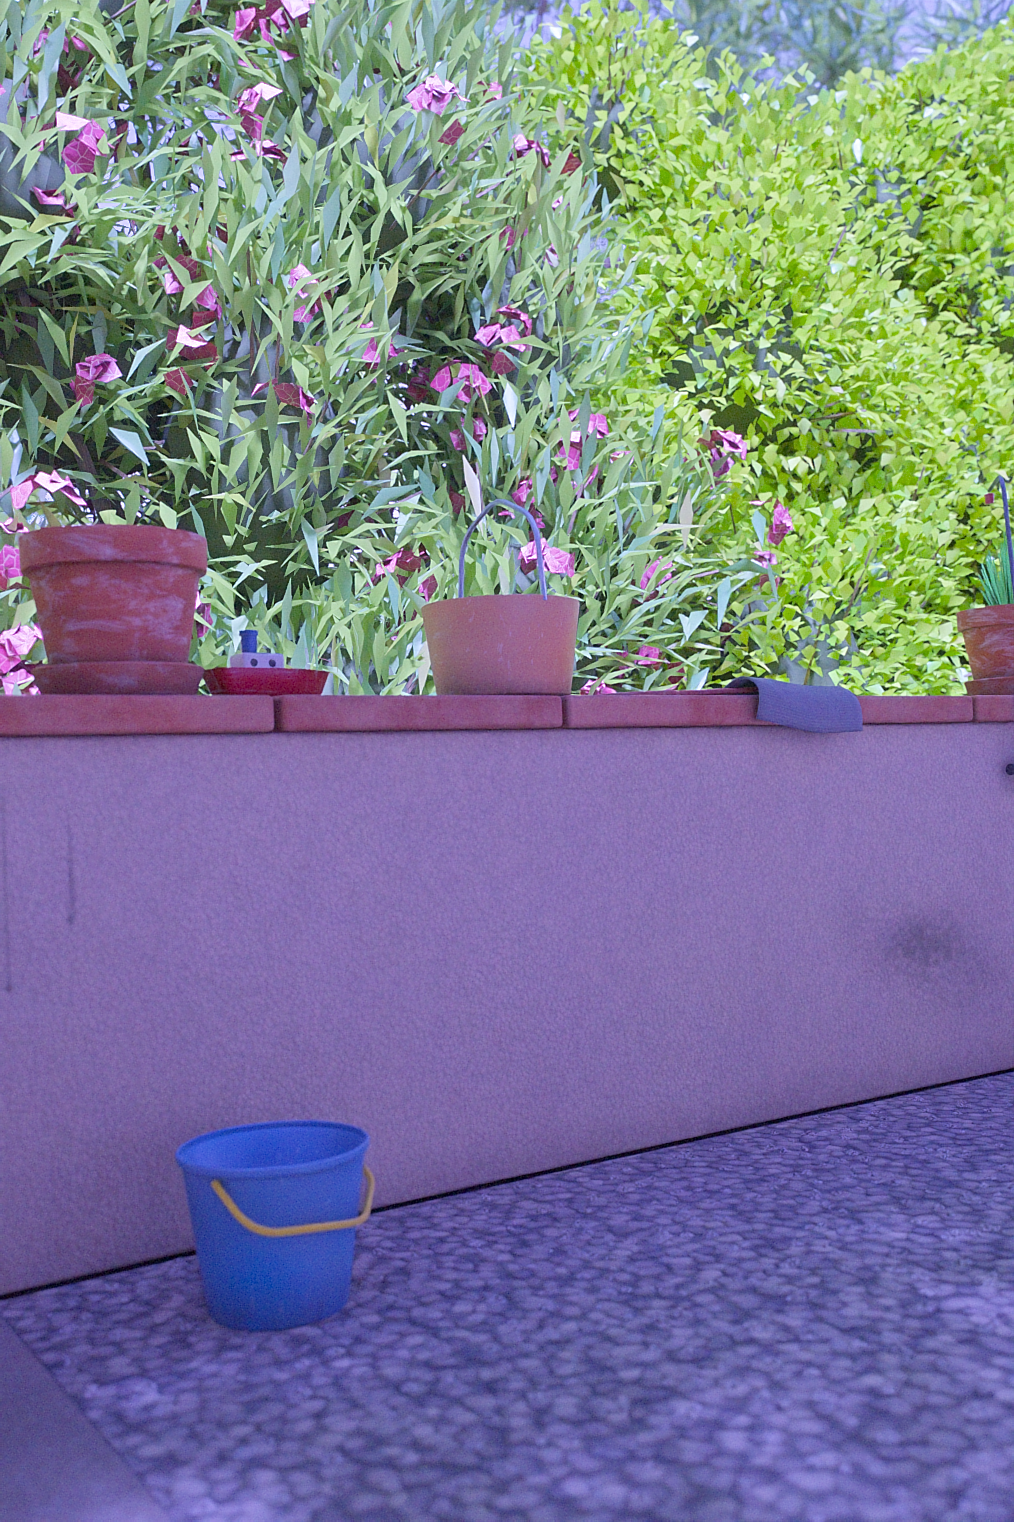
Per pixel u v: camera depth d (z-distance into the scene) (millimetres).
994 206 2833
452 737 1430
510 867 1463
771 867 1664
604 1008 1523
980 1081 1815
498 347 2129
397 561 1895
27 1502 829
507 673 1480
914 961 1792
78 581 1250
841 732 1684
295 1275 1066
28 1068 1193
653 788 1571
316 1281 1075
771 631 2298
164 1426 917
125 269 1809
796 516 2444
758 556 2336
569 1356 998
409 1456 856
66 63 1838
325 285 1747
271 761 1321
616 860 1539
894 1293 1095
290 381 1916
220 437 1882
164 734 1270
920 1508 781
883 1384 936
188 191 1982
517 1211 1337
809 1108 1684
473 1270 1181
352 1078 1356
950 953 1829
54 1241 1200
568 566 2010
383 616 1956
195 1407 943
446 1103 1412
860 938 1741
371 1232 1292
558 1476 829
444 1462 852
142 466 1988
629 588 2003
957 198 2860
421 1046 1399
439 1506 796
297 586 1968
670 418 2325
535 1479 827
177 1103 1262
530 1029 1470
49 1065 1202
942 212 2861
